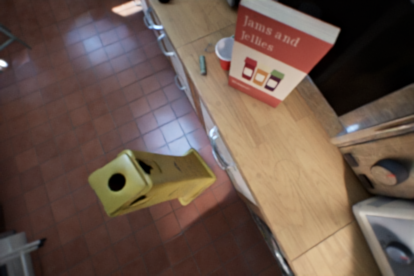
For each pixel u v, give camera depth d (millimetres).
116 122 1314
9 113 1323
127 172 333
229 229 1144
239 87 386
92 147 1266
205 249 1115
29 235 1124
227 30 440
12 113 1323
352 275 313
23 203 1170
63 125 1304
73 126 1305
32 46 1469
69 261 1091
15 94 1361
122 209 328
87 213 1159
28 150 1257
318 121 383
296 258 319
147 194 353
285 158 363
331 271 314
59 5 1576
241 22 231
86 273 1077
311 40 205
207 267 1091
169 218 1157
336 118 321
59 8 1568
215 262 1098
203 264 1095
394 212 266
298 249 322
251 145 369
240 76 345
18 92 1366
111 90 1378
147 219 1154
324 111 340
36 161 1238
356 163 325
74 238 1123
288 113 387
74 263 1089
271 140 372
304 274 313
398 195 277
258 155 364
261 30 227
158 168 443
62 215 1155
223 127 378
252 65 297
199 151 1267
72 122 1311
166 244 1119
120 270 1084
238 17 226
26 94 1362
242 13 218
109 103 1351
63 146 1266
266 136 374
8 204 1168
